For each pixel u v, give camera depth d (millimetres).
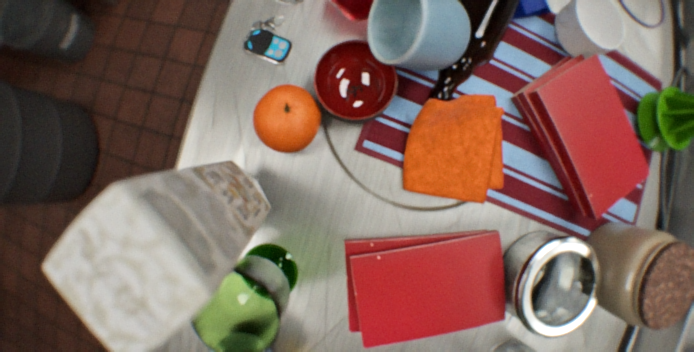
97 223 126
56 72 1296
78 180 1170
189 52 1305
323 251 392
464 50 317
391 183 395
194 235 151
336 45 345
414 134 377
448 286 360
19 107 834
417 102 396
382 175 396
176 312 133
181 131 1293
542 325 328
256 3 401
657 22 410
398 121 395
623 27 336
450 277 361
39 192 982
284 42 387
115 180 1283
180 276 132
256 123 339
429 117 361
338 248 392
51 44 1075
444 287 360
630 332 402
